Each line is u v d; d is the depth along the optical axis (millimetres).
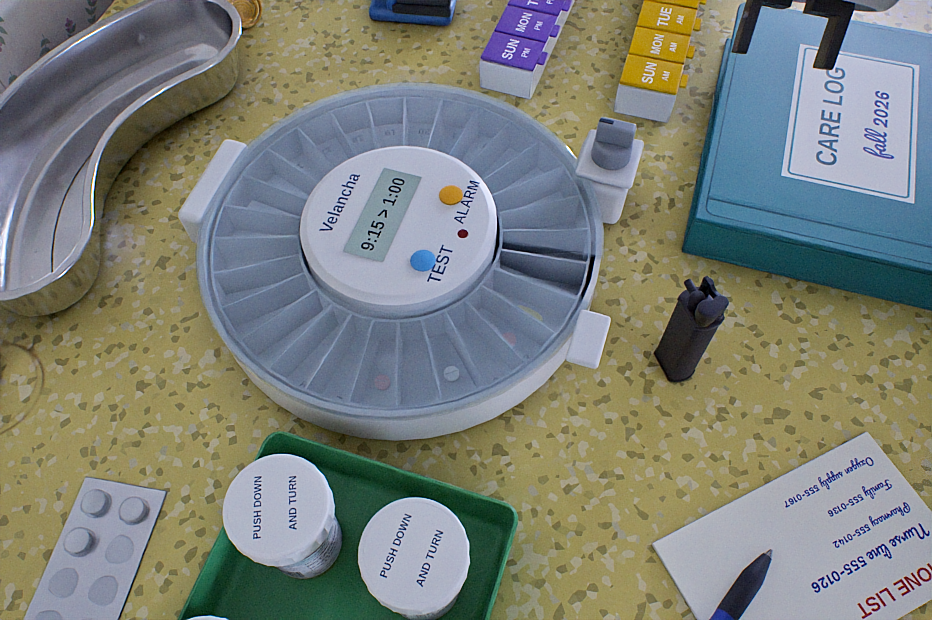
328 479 375
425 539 291
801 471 371
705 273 431
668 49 485
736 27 482
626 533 361
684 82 472
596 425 388
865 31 477
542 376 384
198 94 484
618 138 404
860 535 355
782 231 404
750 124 441
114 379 409
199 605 331
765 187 419
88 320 427
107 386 407
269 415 396
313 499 300
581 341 367
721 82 500
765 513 362
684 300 354
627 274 432
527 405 395
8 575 360
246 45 534
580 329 370
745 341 409
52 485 381
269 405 399
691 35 526
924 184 417
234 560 353
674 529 362
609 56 519
